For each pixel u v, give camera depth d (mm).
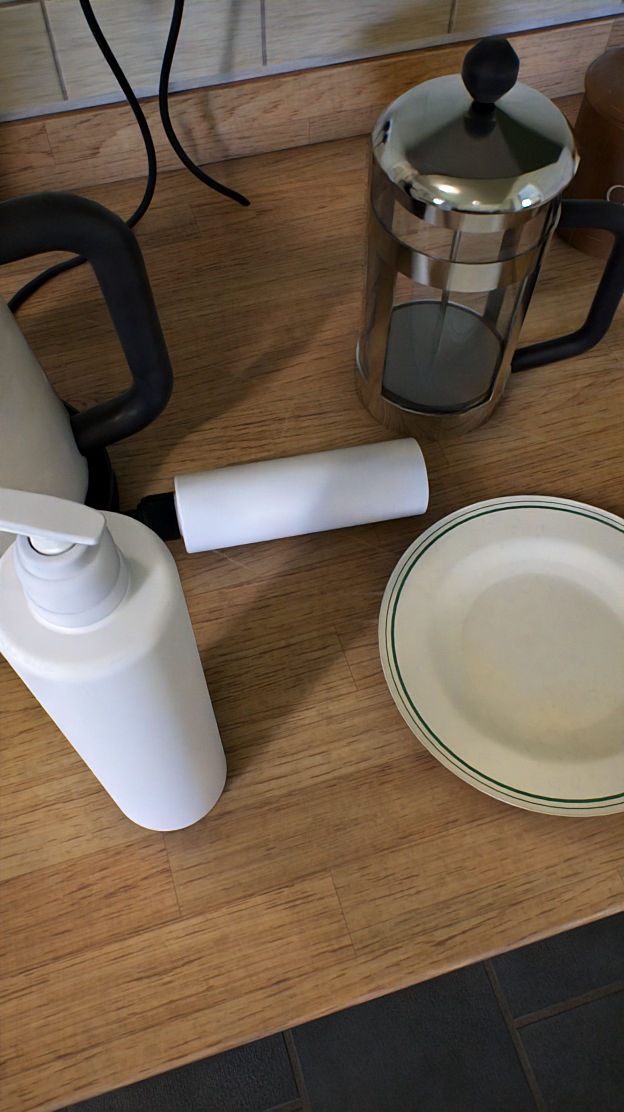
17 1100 378
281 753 456
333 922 415
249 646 486
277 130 685
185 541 484
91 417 481
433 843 434
